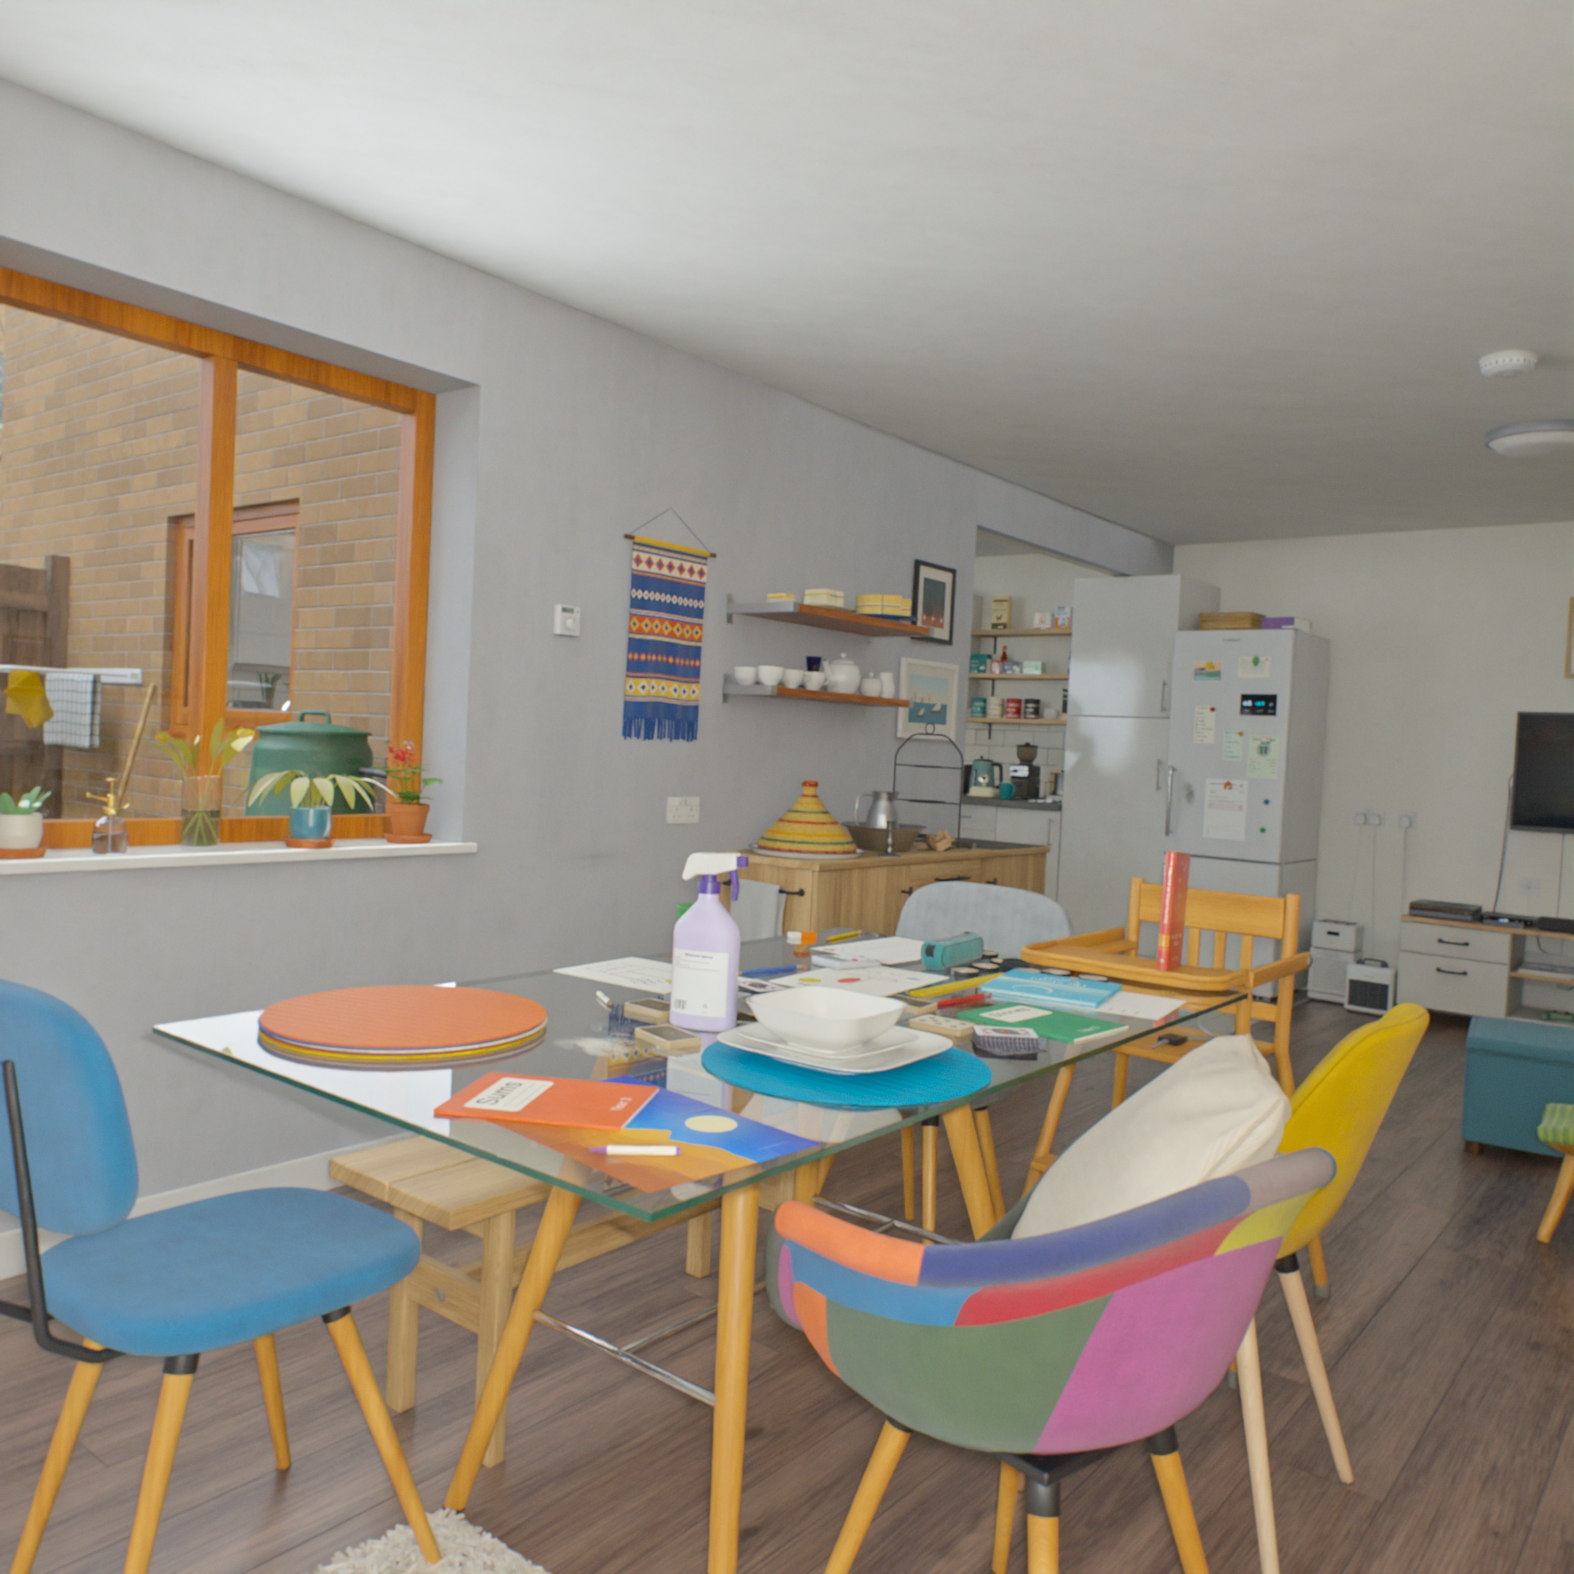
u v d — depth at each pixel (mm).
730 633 4284
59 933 2676
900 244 3092
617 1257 2866
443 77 2409
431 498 3563
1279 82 2283
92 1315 1526
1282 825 6199
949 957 2472
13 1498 1905
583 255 3266
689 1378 2344
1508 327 3470
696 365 4081
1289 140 2492
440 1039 1668
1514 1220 3407
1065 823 6991
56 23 2297
